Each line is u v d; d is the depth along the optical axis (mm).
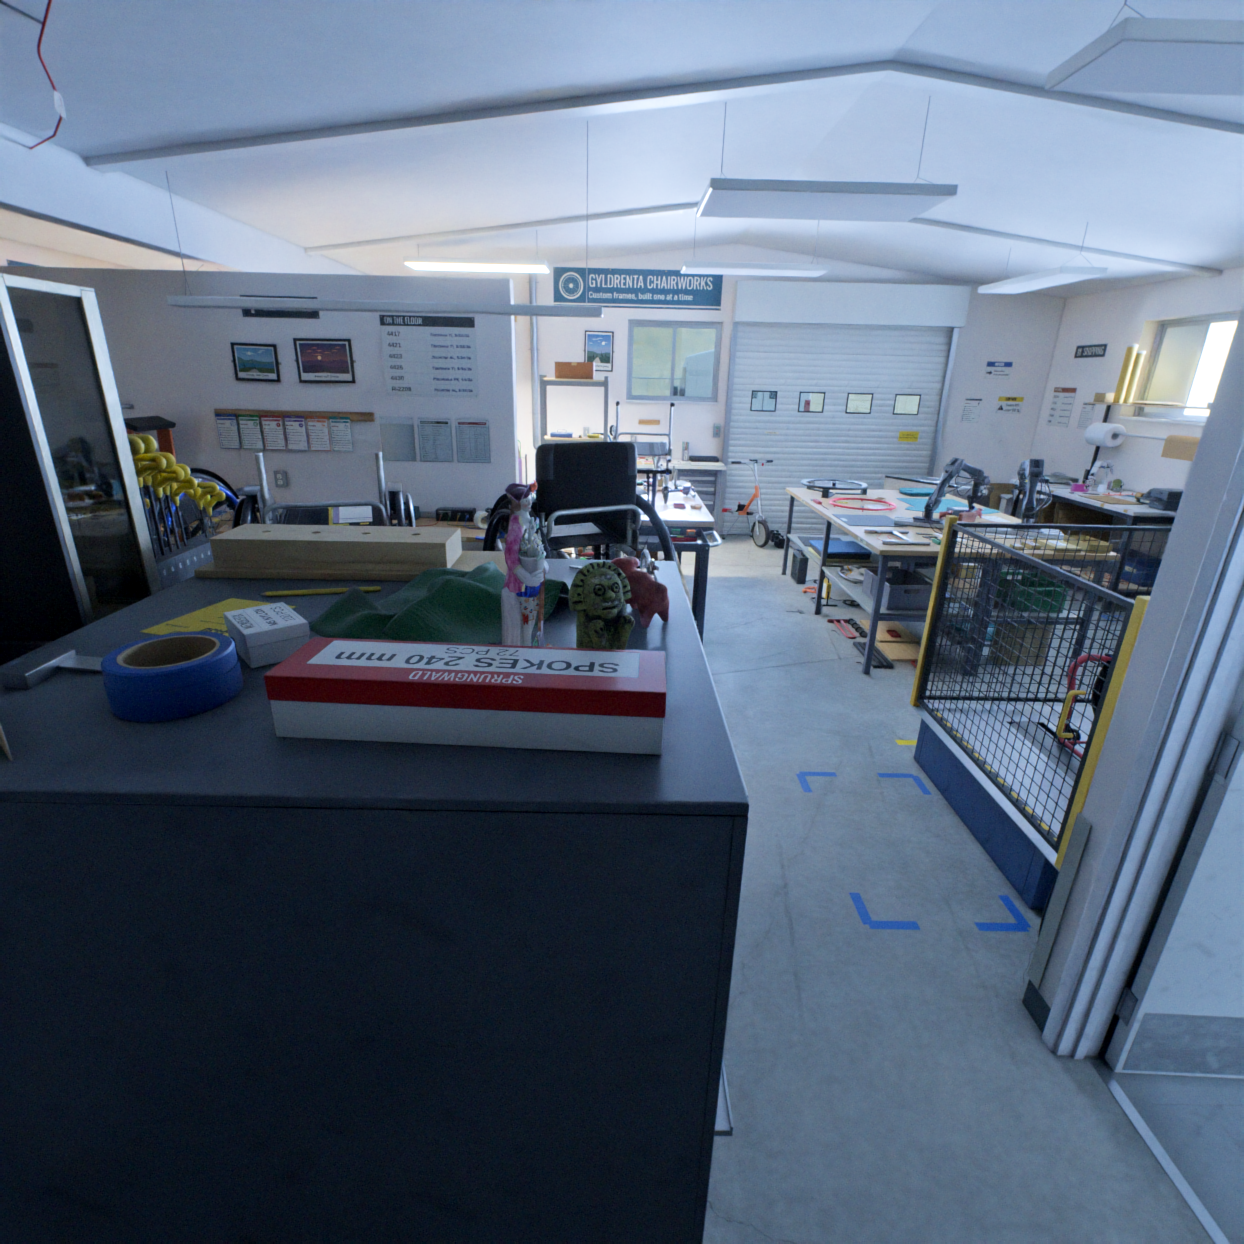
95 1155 653
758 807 3057
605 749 574
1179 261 5561
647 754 574
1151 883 1735
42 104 2713
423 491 4772
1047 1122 1775
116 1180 666
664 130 3741
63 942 558
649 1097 624
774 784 3234
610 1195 674
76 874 534
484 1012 586
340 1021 590
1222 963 1752
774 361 7788
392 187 4235
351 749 571
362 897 542
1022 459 8206
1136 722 1683
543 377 5820
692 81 3144
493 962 566
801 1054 1939
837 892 2559
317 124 3181
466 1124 637
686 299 7582
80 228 3362
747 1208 1575
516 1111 631
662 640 825
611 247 6927
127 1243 702
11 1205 680
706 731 614
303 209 4500
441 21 2418
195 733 590
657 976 572
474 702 563
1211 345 5873
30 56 2365
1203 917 1702
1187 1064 1879
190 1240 700
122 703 600
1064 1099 1834
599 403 7978
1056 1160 1688
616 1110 630
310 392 4539
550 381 5835
